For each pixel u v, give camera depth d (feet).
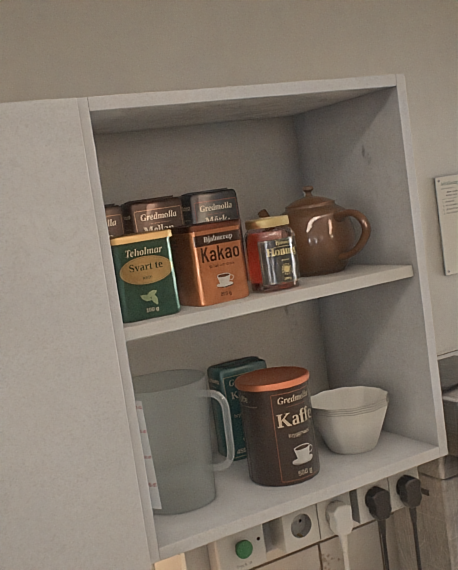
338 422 4.295
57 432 3.251
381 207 4.385
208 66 4.748
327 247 4.275
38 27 4.267
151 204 4.235
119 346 3.433
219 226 3.807
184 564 3.965
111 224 4.129
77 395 3.286
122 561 3.399
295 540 4.067
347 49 5.221
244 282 3.895
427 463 4.847
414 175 4.180
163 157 4.569
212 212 4.404
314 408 4.369
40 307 3.205
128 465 3.400
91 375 3.313
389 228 4.357
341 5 5.190
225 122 4.751
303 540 4.090
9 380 3.154
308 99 4.155
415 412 4.435
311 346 5.084
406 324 4.372
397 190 4.245
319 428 4.447
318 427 4.463
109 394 3.352
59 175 3.227
